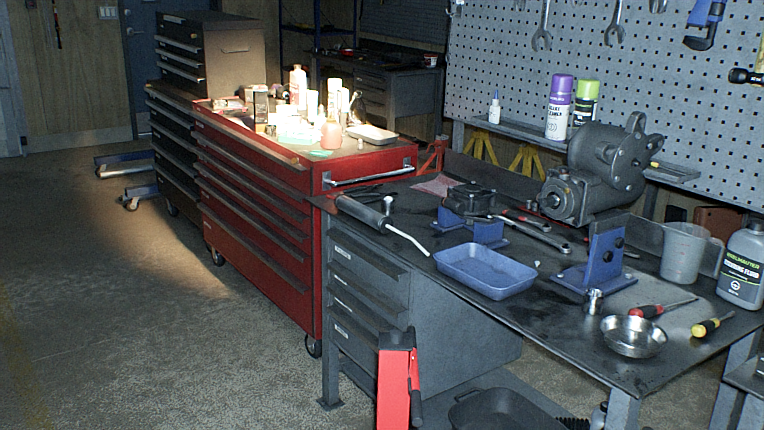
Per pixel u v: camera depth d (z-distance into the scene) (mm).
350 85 6872
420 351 2120
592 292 1663
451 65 2522
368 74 5481
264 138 2858
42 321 3223
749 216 3058
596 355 1466
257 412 2628
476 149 4910
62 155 5868
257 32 3717
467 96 2482
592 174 1711
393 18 5989
